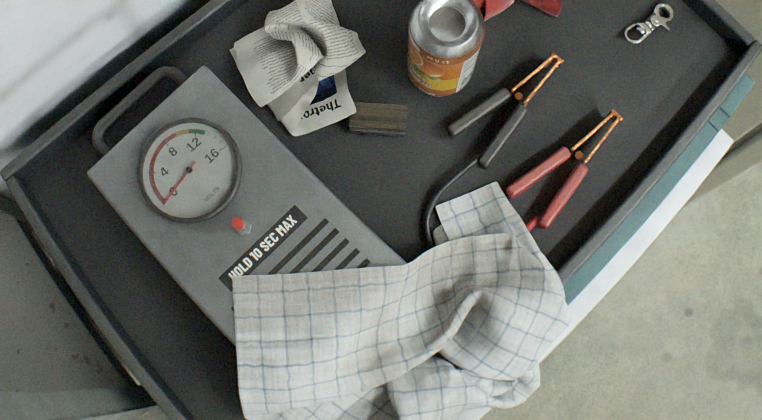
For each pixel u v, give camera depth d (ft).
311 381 1.688
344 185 2.110
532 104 2.214
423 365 1.794
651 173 2.016
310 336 1.716
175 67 2.290
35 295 2.223
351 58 2.242
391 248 2.022
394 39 2.323
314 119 2.173
